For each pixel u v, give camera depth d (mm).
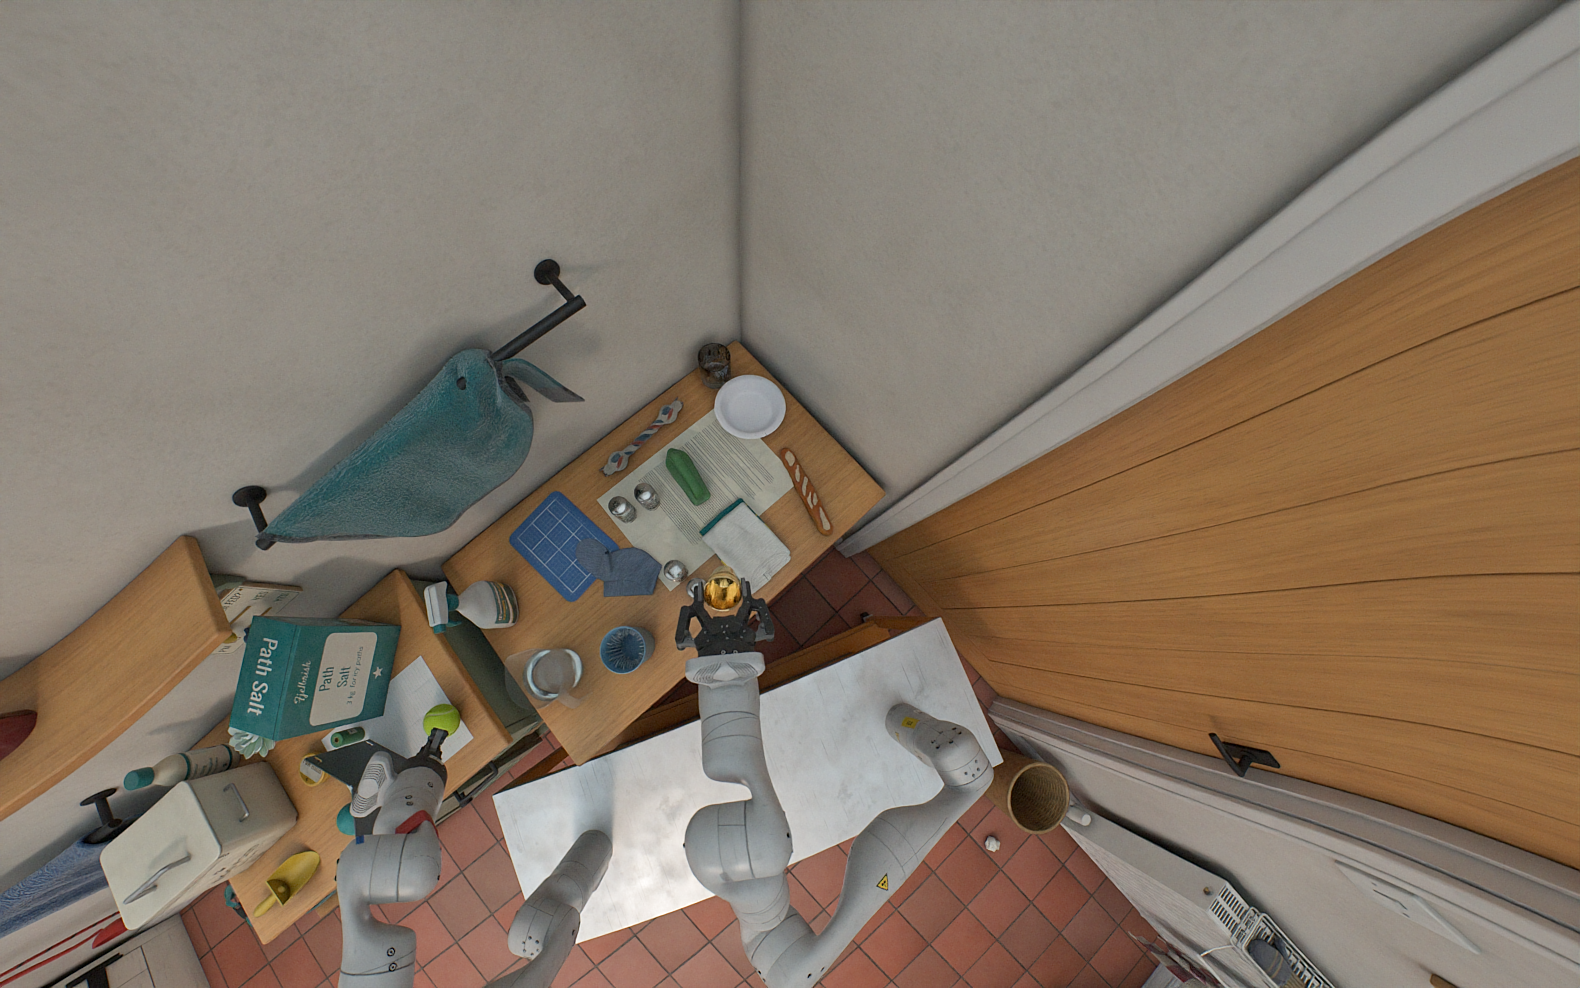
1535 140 165
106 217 258
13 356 271
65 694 415
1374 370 295
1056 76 313
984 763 695
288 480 557
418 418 543
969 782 684
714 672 471
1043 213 403
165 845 570
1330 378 327
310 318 436
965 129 404
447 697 821
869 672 1035
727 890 392
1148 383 412
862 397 920
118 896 547
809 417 1129
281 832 707
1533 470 255
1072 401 503
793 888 1475
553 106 451
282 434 505
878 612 1747
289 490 569
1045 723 1338
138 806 760
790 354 1045
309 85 293
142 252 286
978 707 1017
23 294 255
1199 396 445
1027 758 1420
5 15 198
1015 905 1461
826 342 887
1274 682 569
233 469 482
